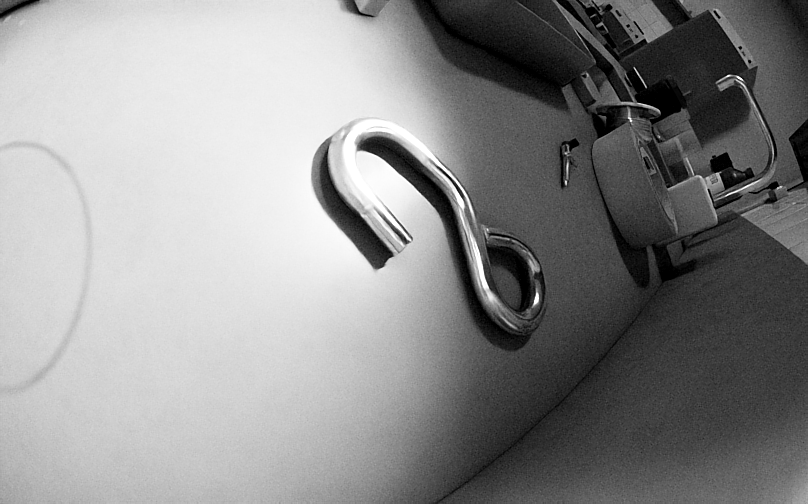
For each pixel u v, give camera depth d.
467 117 0.179
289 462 0.081
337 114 0.127
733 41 0.912
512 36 0.214
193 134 0.092
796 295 0.094
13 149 0.052
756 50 0.960
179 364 0.074
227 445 0.074
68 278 0.061
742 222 0.472
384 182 0.130
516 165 0.193
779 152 1.043
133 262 0.073
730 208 1.392
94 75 0.073
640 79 0.844
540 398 0.146
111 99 0.077
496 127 0.194
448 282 0.133
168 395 0.069
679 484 0.054
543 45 0.230
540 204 0.195
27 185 0.056
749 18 0.896
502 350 0.140
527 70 0.266
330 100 0.127
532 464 0.104
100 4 0.075
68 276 0.061
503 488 0.095
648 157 0.297
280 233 0.101
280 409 0.085
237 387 0.080
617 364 0.165
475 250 0.135
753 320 0.111
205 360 0.078
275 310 0.093
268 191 0.102
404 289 0.121
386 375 0.106
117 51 0.079
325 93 0.127
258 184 0.101
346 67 0.138
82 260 0.064
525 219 0.180
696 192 0.296
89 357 0.060
